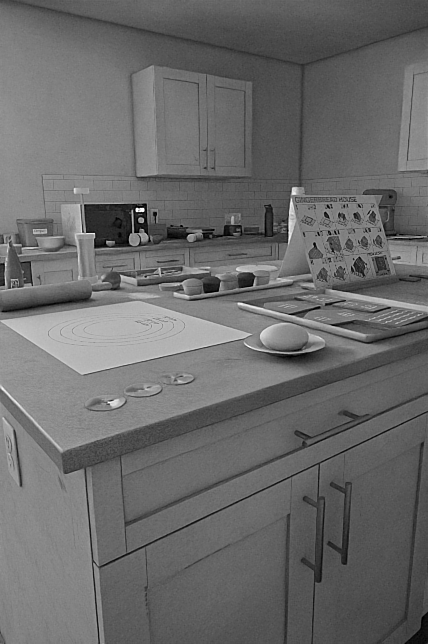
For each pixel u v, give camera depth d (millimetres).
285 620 922
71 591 753
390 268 1708
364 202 1701
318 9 3288
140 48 3634
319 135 4583
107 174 3655
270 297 1346
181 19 3428
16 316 1238
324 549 948
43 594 908
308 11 3320
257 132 4432
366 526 1042
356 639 1104
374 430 979
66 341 996
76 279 3030
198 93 3628
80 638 753
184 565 731
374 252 1676
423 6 3265
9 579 1169
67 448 559
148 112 3514
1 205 3254
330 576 978
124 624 682
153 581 700
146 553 683
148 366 839
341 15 3400
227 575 804
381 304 1294
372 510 1045
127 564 666
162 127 3493
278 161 4644
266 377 777
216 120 3765
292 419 833
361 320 1068
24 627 1109
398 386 1019
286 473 837
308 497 874
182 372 803
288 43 3981
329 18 3452
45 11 3204
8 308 1290
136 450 642
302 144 4760
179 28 3603
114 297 1473
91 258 1642
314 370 806
